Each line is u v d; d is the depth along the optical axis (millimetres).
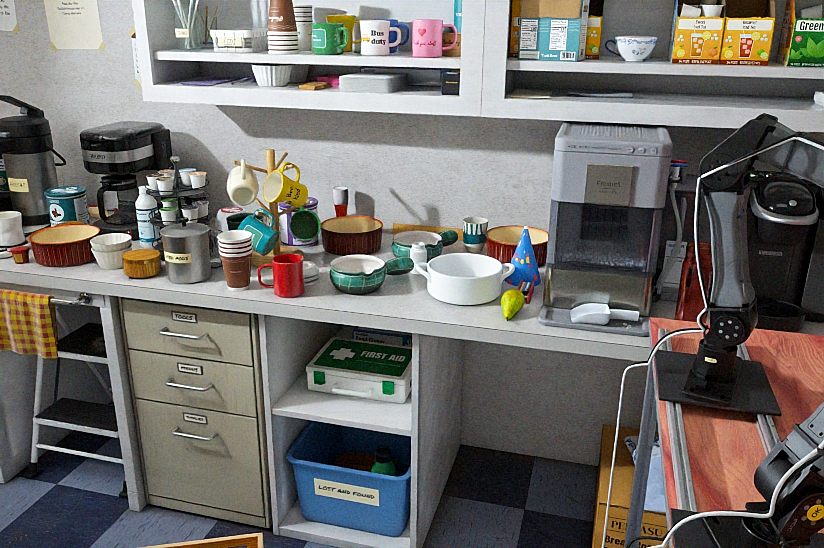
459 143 2303
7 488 2415
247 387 2058
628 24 2052
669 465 1074
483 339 1762
